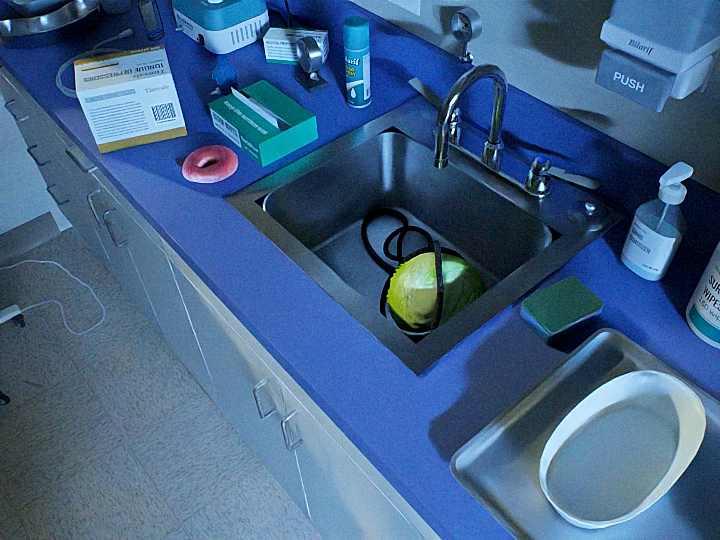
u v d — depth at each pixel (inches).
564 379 33.57
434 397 33.20
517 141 46.28
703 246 38.64
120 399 75.15
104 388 76.23
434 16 47.68
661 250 35.93
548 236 40.75
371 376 34.18
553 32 40.34
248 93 49.01
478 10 44.14
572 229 40.78
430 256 40.90
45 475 69.19
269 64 55.48
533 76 43.30
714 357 34.23
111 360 78.87
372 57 54.55
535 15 40.75
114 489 67.87
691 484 29.65
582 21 38.38
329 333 36.15
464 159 45.80
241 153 47.34
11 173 84.92
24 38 57.53
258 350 43.42
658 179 38.75
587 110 41.28
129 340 80.81
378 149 48.95
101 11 63.13
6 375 77.94
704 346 34.71
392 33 51.00
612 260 39.07
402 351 35.03
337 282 38.50
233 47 56.46
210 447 70.70
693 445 28.85
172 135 48.65
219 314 47.05
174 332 66.89
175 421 72.98
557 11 39.36
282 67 55.08
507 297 37.28
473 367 34.33
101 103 45.22
